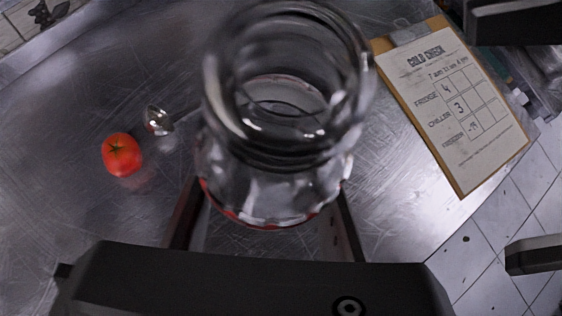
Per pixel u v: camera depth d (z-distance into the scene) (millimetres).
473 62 640
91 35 578
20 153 495
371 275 90
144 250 89
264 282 85
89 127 523
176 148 528
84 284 76
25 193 476
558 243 68
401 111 588
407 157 562
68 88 541
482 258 1390
